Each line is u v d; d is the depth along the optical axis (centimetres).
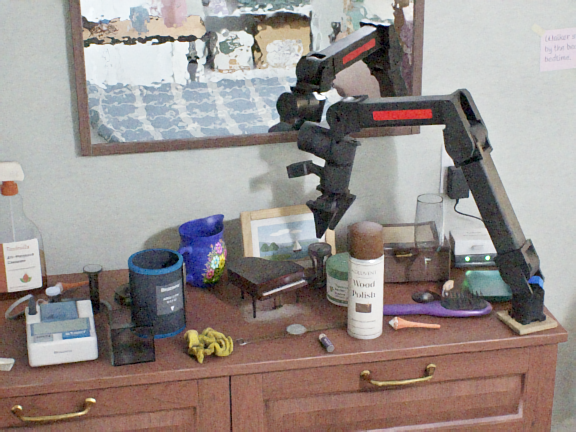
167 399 214.9
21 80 235.5
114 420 215.3
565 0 250.3
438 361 222.6
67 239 249.7
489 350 223.7
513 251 220.7
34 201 245.3
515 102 256.9
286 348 219.0
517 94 256.3
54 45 234.1
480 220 266.1
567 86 257.8
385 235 246.3
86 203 247.5
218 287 243.4
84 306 224.1
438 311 229.3
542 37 252.2
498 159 261.3
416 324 225.2
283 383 218.1
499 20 249.2
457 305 230.0
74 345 212.4
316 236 236.8
